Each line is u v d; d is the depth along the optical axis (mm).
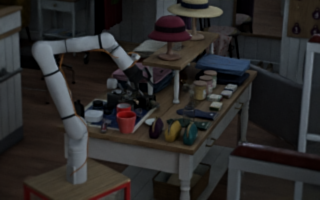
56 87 3464
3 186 4991
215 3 7431
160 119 3948
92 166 3815
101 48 3508
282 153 1937
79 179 3623
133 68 3562
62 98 3481
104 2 7308
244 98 4901
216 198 4891
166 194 4418
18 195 4875
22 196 4863
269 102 5183
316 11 5765
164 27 4299
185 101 4430
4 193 4899
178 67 4284
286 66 6006
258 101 5288
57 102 3491
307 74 3105
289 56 5972
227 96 4481
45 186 3599
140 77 3603
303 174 1929
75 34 7835
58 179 3671
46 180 3659
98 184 3628
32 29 8282
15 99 5554
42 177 3688
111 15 7459
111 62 7610
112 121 4104
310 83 3119
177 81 4352
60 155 5461
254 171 1977
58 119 6117
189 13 4674
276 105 5122
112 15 7474
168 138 3851
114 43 3574
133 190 4571
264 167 1963
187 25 6286
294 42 5922
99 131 3968
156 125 3875
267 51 7390
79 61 7615
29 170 5221
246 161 1976
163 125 3970
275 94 5114
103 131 3938
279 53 7353
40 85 6894
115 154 4003
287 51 5965
